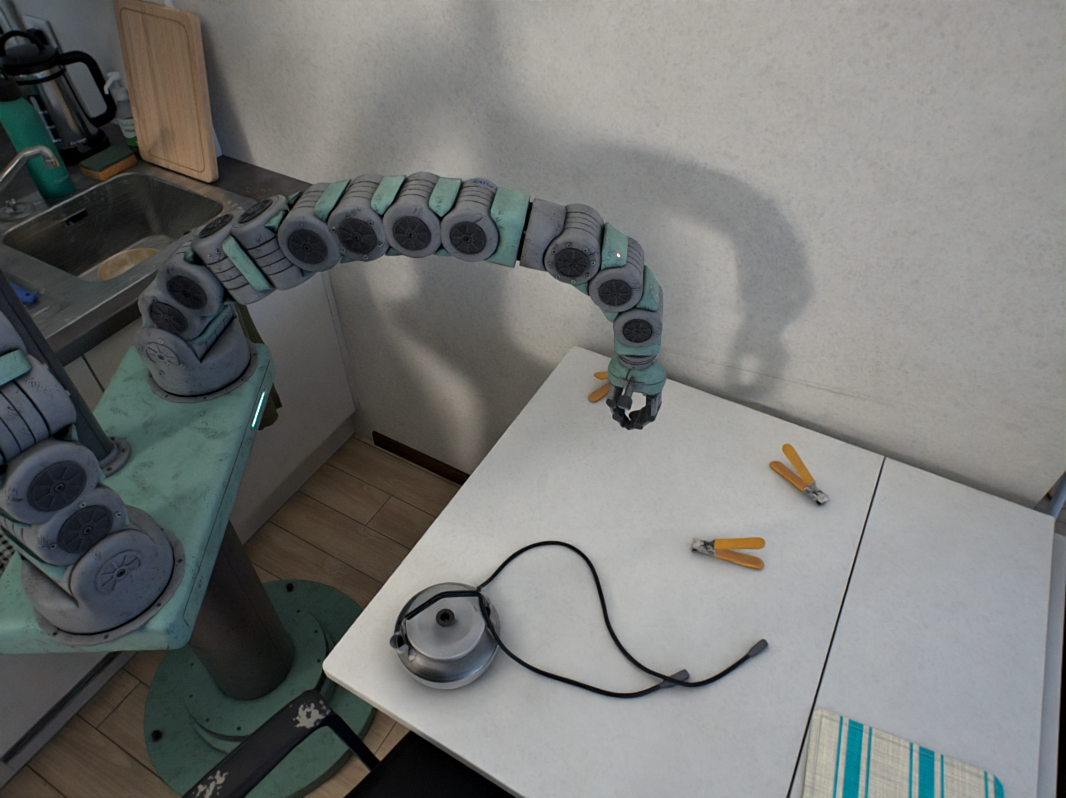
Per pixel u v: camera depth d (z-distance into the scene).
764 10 0.975
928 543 1.160
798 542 1.162
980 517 1.194
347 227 0.958
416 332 1.825
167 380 1.204
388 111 1.417
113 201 1.705
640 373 1.107
